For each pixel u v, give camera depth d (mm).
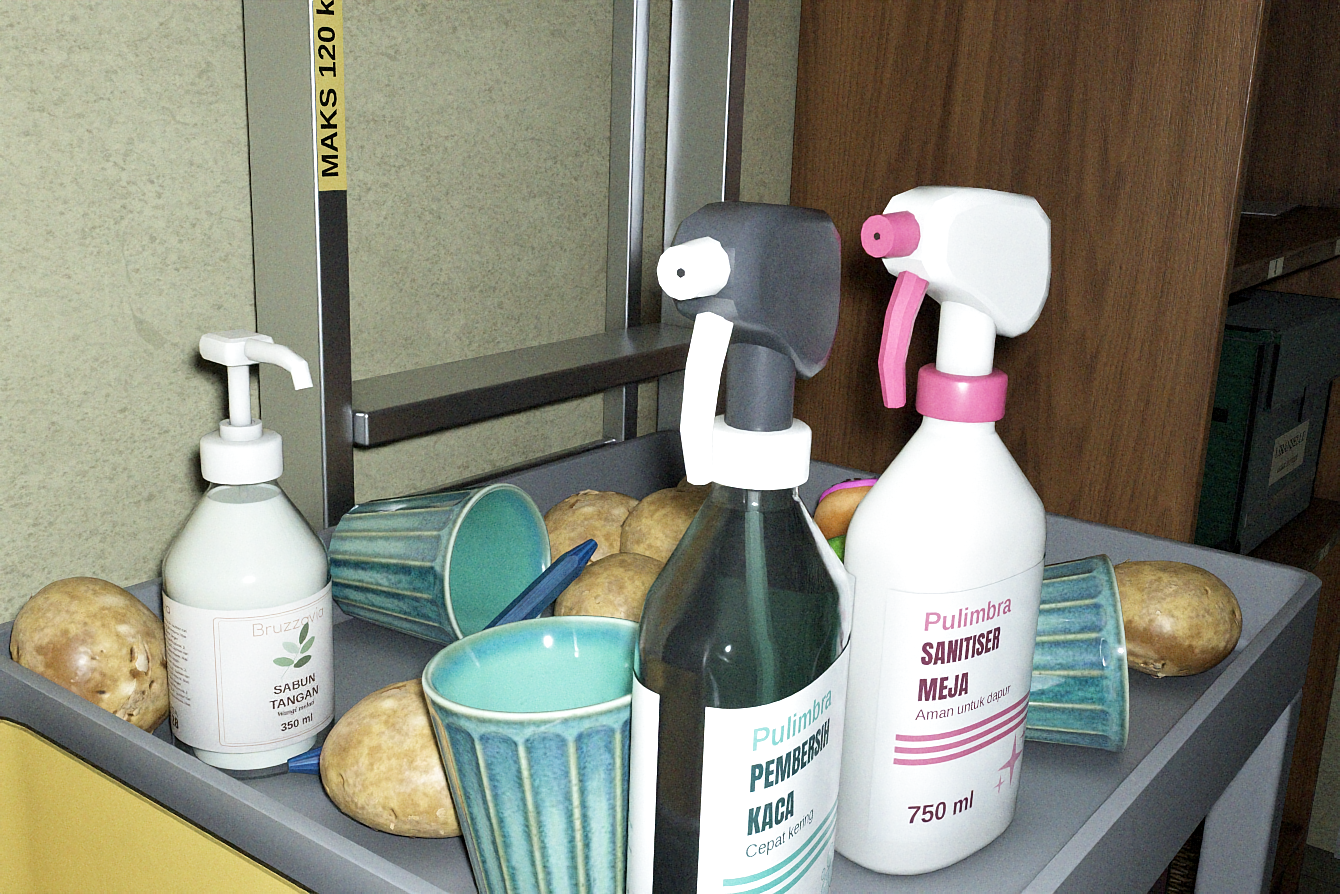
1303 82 1831
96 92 768
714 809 421
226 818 493
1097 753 654
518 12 1019
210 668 583
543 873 473
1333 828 2167
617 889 482
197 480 869
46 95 746
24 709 575
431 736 540
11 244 746
